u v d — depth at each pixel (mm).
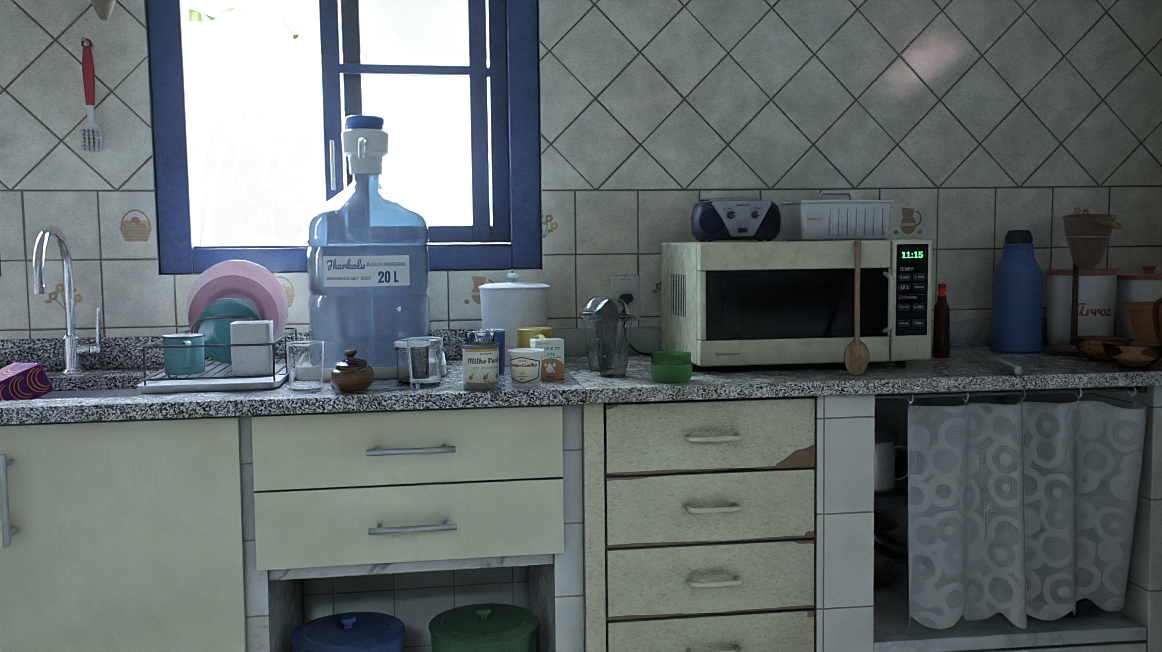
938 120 2764
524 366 2065
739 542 2156
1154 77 2843
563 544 2097
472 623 2263
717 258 2251
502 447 2063
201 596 2001
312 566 2027
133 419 1934
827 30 2702
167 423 1967
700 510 2093
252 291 2377
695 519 2129
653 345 2679
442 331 2598
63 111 2451
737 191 2700
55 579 1960
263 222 5139
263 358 2103
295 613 2450
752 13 2670
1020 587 2214
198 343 2136
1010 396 2796
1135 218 2867
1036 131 2807
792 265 2277
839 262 2292
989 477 2251
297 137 5131
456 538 2064
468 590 2668
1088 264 2547
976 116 2779
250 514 2021
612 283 2663
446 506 2056
